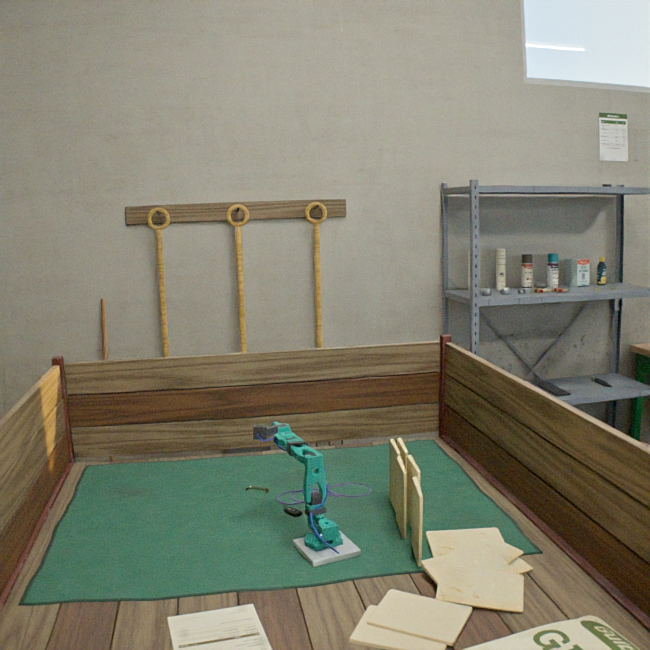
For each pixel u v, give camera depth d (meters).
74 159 3.428
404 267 3.812
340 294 3.773
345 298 3.781
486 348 3.968
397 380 2.707
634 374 4.178
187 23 3.421
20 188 3.401
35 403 2.069
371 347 2.669
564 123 3.851
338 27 3.555
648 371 3.966
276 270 3.694
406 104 3.680
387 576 1.687
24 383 3.550
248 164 3.586
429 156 3.744
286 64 3.540
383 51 3.615
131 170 3.488
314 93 3.588
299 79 3.564
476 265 3.370
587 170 3.918
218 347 3.702
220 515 2.077
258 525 2.004
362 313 3.810
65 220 3.466
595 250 4.001
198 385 2.576
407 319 3.859
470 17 3.666
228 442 2.628
